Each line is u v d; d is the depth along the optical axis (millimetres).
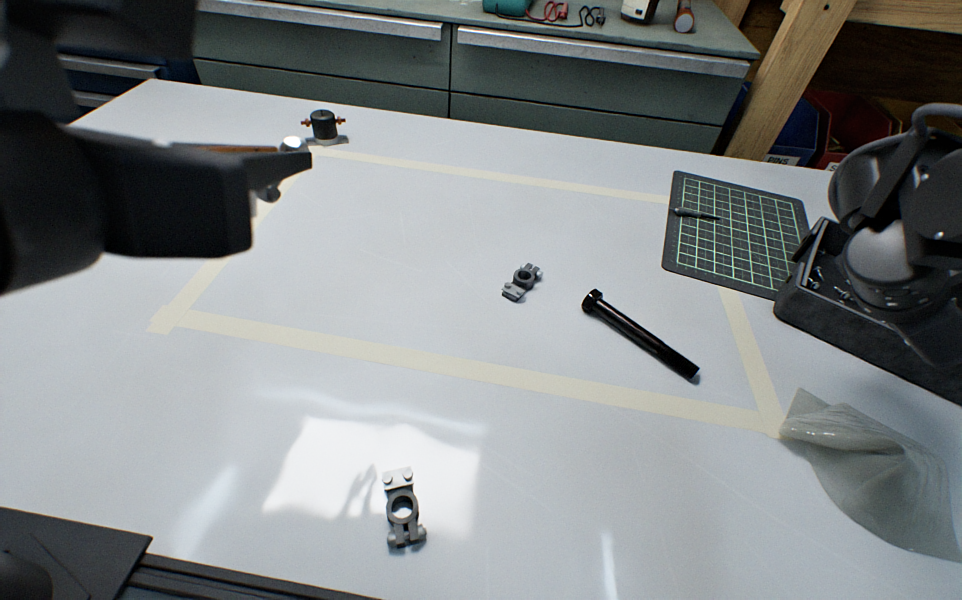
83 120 806
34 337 481
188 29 130
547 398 473
